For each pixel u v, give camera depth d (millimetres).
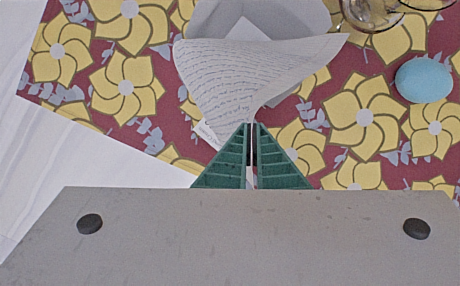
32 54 420
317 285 60
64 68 423
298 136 441
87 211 79
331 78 429
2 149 442
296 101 433
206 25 331
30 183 450
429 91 377
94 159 445
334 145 444
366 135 442
